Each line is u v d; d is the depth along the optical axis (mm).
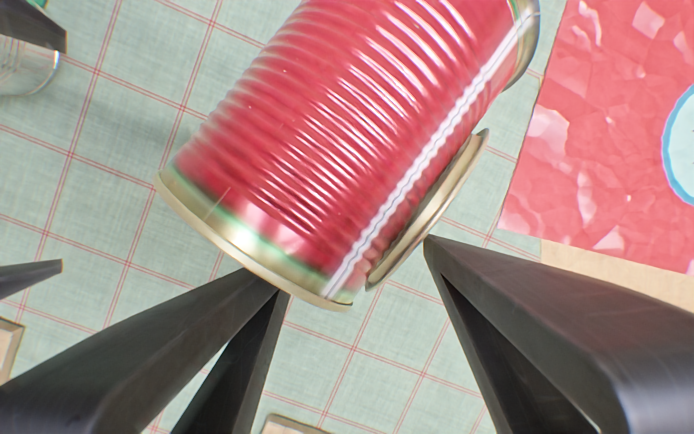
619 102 234
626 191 243
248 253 74
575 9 226
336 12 83
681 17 230
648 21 229
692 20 230
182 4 217
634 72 232
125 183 231
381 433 265
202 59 222
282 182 75
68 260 236
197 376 252
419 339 255
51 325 242
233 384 75
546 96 232
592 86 232
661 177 242
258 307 81
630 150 238
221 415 70
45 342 243
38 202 230
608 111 234
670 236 249
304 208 77
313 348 253
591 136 236
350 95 79
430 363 258
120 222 234
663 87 234
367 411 262
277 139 77
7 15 54
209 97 225
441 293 95
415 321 253
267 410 258
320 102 77
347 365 256
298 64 81
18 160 226
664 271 254
